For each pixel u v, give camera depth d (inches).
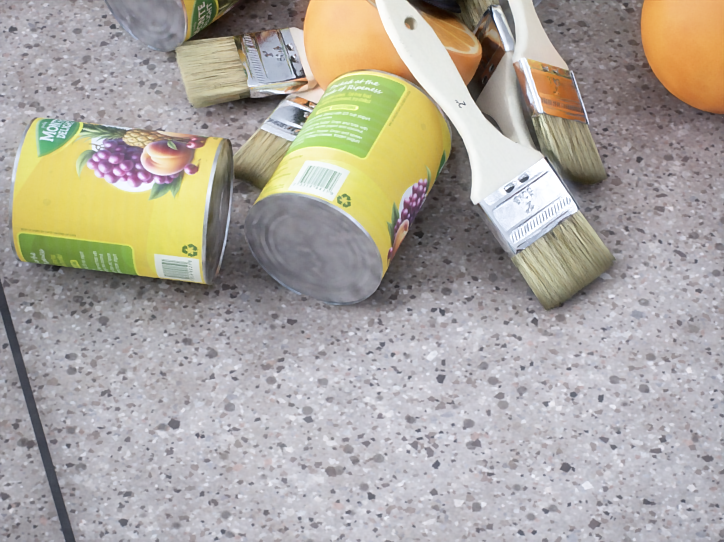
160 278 39.07
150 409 36.78
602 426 36.79
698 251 39.98
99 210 36.95
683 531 35.16
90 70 43.29
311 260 37.98
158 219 36.87
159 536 34.80
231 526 35.00
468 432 36.61
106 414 36.67
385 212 37.32
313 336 38.14
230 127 42.13
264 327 38.26
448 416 36.86
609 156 41.83
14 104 42.47
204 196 36.78
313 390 37.21
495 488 35.74
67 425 36.46
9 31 44.15
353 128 37.98
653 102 43.06
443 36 40.29
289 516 35.19
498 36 41.12
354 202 36.85
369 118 38.19
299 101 42.21
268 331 38.19
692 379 37.63
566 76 41.52
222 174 38.13
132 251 37.26
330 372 37.53
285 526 35.04
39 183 37.02
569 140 40.46
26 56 43.57
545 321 38.56
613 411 37.04
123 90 42.86
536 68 40.53
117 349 37.77
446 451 36.29
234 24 44.48
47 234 37.28
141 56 43.65
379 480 35.80
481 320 38.53
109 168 37.02
